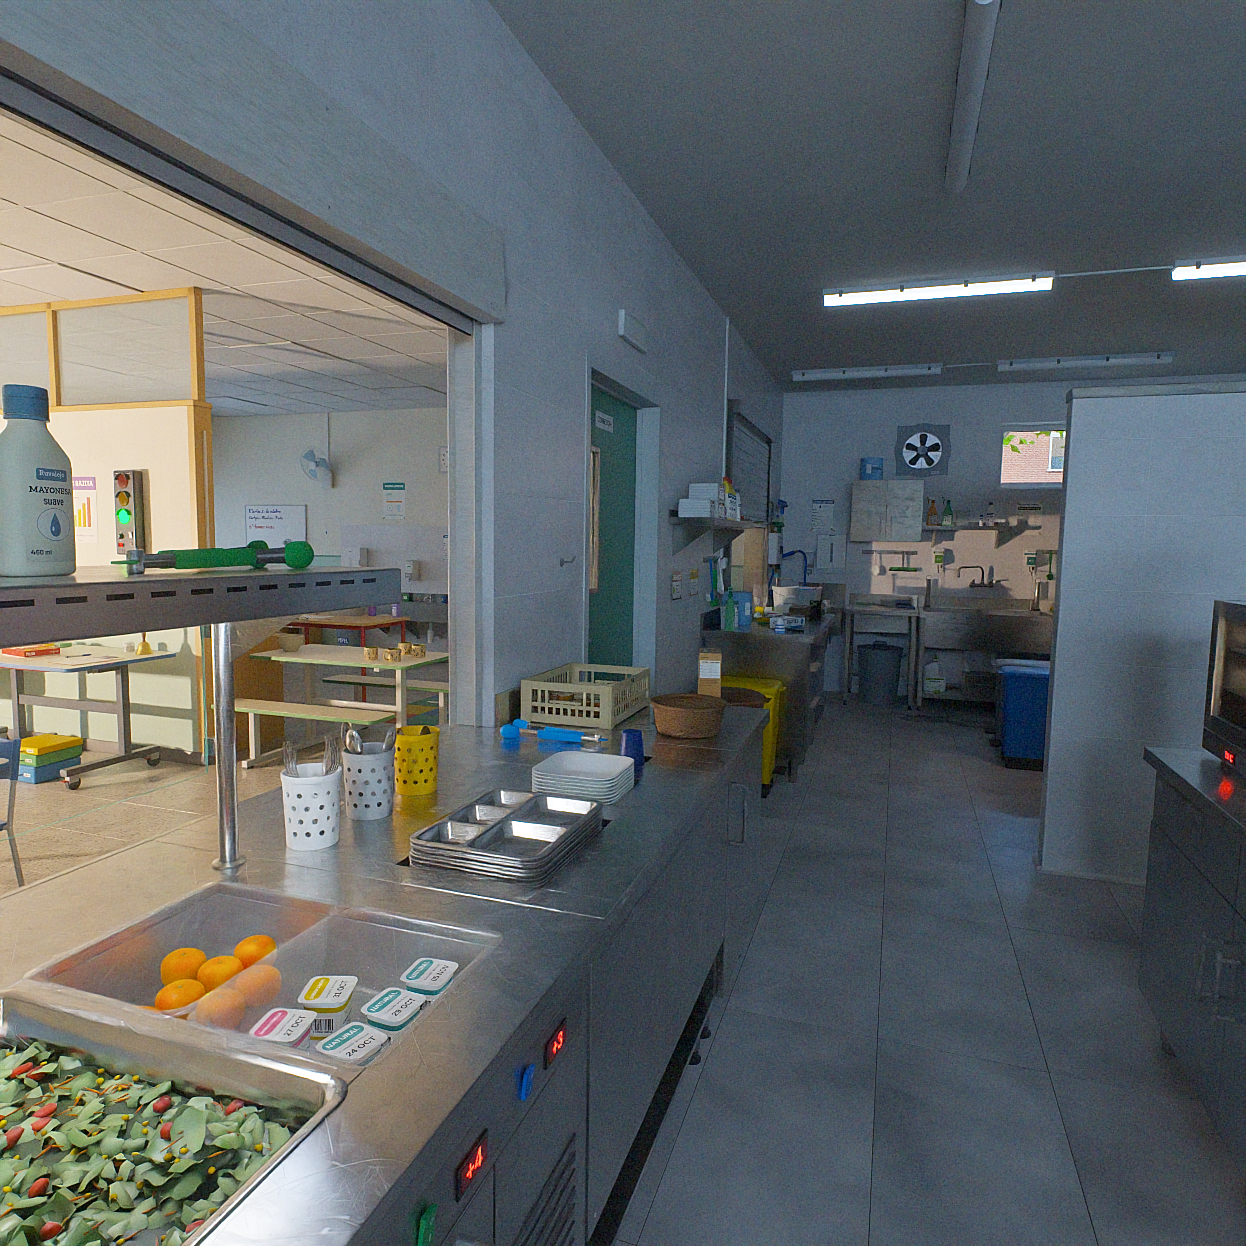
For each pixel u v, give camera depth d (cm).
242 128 138.3
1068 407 349.1
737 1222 171.0
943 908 321.0
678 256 412.0
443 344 613.6
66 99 115.8
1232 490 325.2
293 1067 85.3
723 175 323.9
